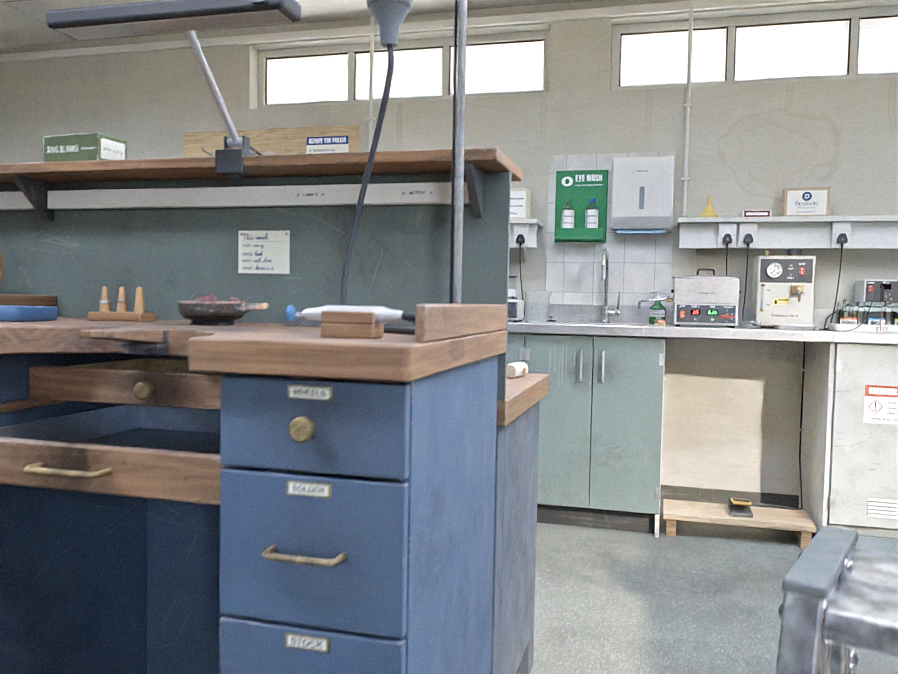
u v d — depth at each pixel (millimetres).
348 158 1454
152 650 1720
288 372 983
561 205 3915
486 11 3994
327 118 4248
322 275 1614
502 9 3972
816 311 3636
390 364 947
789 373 3695
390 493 987
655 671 2110
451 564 1211
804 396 3638
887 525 3076
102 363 1538
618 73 3919
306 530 1020
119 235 1737
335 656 1017
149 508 1705
